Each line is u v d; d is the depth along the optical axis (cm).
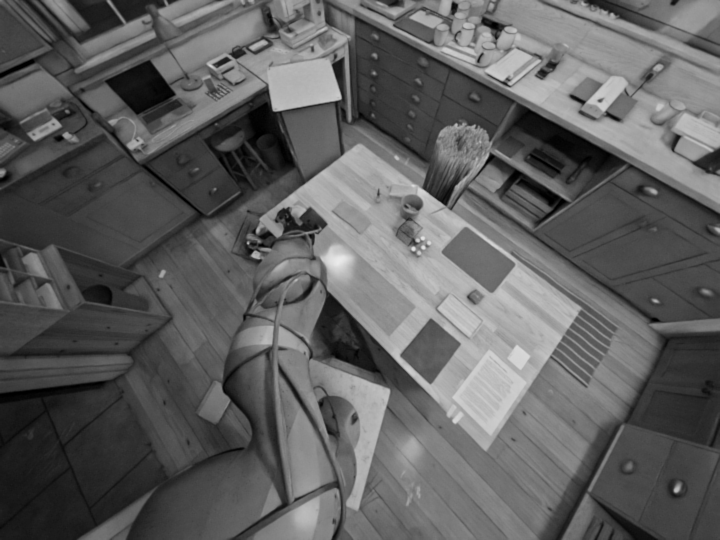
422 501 137.9
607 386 158.3
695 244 122.8
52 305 117.6
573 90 130.6
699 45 116.9
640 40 123.5
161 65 156.5
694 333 152.7
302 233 56.0
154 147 143.7
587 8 131.4
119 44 143.5
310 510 22.3
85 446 149.6
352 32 185.3
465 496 138.5
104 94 146.8
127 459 147.0
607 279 172.4
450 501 137.7
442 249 100.5
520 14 149.5
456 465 144.0
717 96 117.9
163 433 151.4
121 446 149.6
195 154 162.8
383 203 109.7
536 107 131.2
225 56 165.8
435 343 86.4
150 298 181.8
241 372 31.5
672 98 128.7
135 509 105.8
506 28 143.5
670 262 137.0
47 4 111.2
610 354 165.6
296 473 23.8
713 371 129.2
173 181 164.4
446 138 107.9
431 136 200.0
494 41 152.4
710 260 122.6
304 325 40.4
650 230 130.7
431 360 84.4
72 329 126.2
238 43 178.5
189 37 156.7
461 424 77.6
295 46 177.3
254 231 196.7
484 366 83.9
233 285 187.9
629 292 166.8
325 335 173.1
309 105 135.8
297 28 175.5
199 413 153.2
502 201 202.0
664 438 122.0
